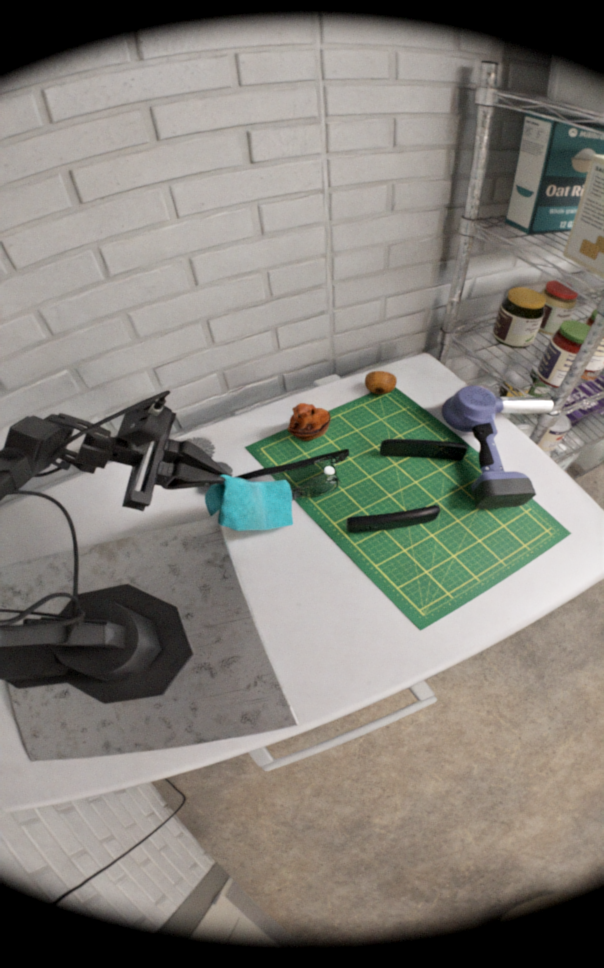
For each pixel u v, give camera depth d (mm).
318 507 786
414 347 1124
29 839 539
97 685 608
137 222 563
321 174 603
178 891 714
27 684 605
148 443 558
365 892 929
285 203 632
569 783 1106
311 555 743
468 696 1326
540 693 1307
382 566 725
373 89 466
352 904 899
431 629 667
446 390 920
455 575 710
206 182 546
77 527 785
